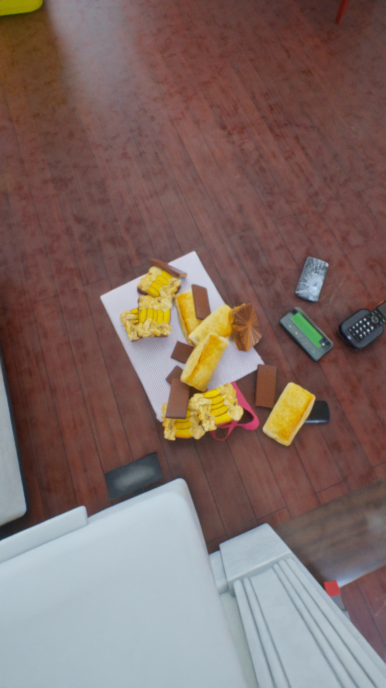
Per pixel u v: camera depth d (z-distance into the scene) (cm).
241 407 79.3
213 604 23.7
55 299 92.7
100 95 119.2
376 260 96.0
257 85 120.3
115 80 121.6
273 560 54.6
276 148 110.4
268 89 119.5
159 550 24.0
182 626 22.6
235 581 53.5
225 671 22.1
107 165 108.5
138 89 120.1
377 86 119.2
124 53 126.3
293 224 100.3
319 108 116.2
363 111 115.5
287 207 102.4
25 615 22.9
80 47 127.4
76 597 23.1
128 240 98.8
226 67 123.5
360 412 81.8
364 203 102.7
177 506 25.9
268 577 51.6
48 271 95.6
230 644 23.3
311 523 73.6
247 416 81.8
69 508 75.3
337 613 39.7
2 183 106.3
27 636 22.5
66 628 22.6
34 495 76.3
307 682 30.6
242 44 127.5
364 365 85.8
